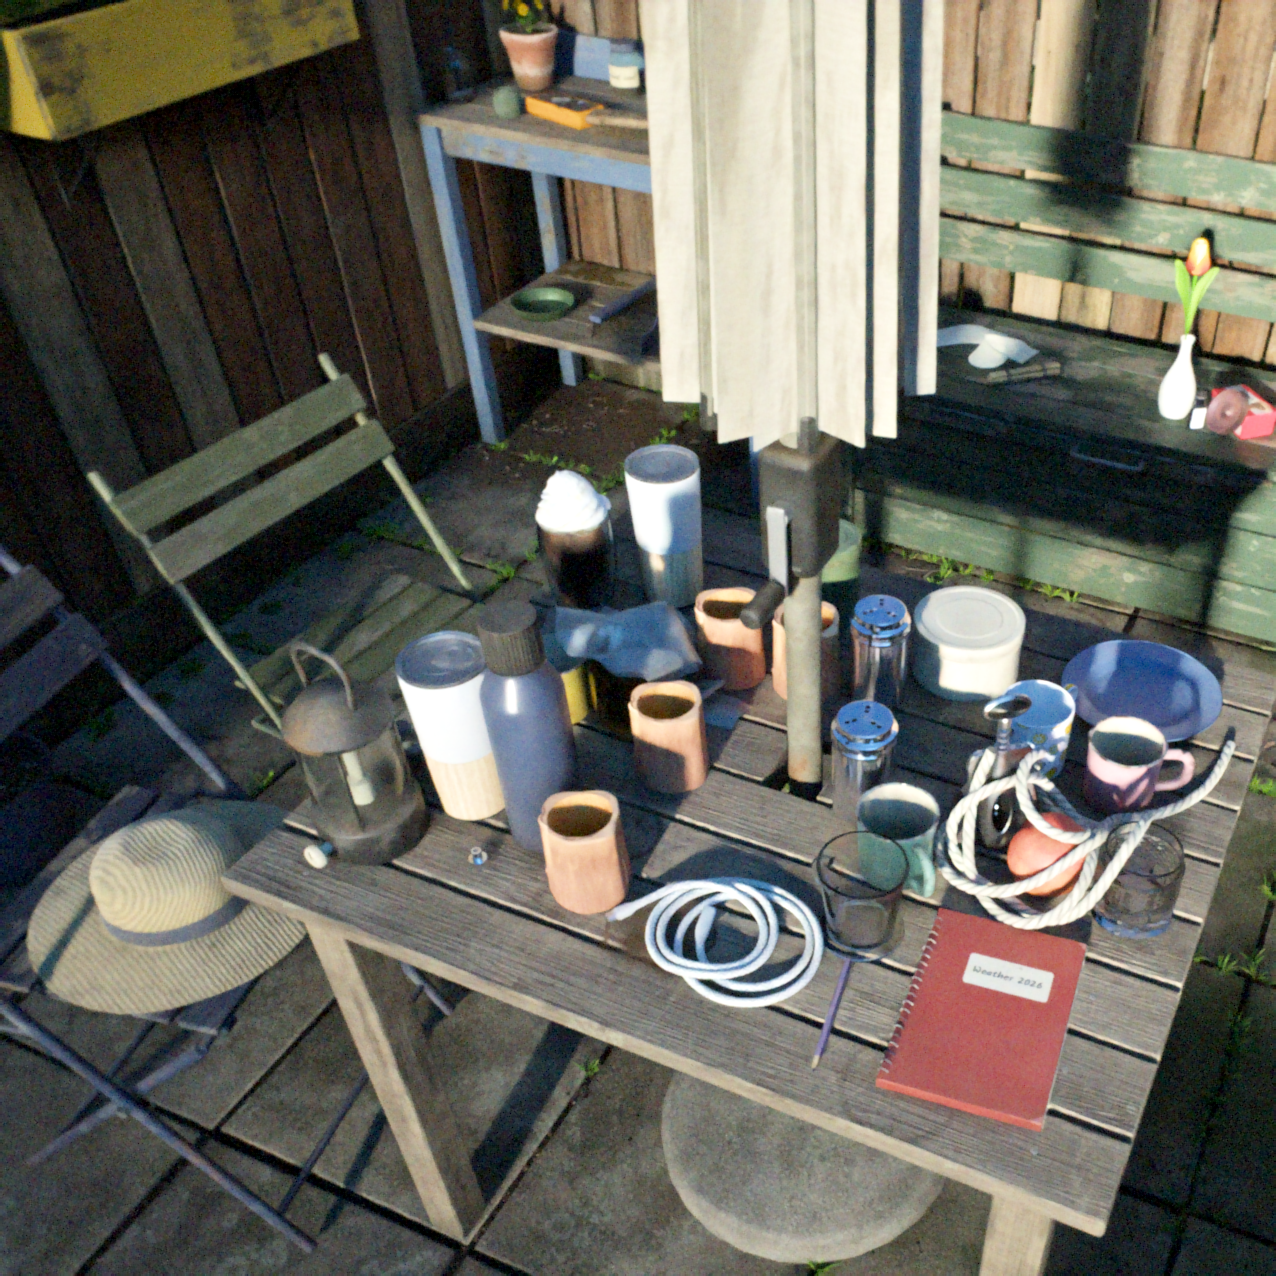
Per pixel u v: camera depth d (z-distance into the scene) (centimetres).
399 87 283.3
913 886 128.5
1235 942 222.4
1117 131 273.4
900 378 108.4
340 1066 198.8
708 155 91.1
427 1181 169.9
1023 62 272.1
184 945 156.2
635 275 338.1
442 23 289.2
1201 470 255.2
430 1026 204.7
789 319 100.2
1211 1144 193.5
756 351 99.7
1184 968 124.4
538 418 350.6
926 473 283.6
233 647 273.9
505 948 123.7
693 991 120.6
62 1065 198.2
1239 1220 184.7
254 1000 207.5
